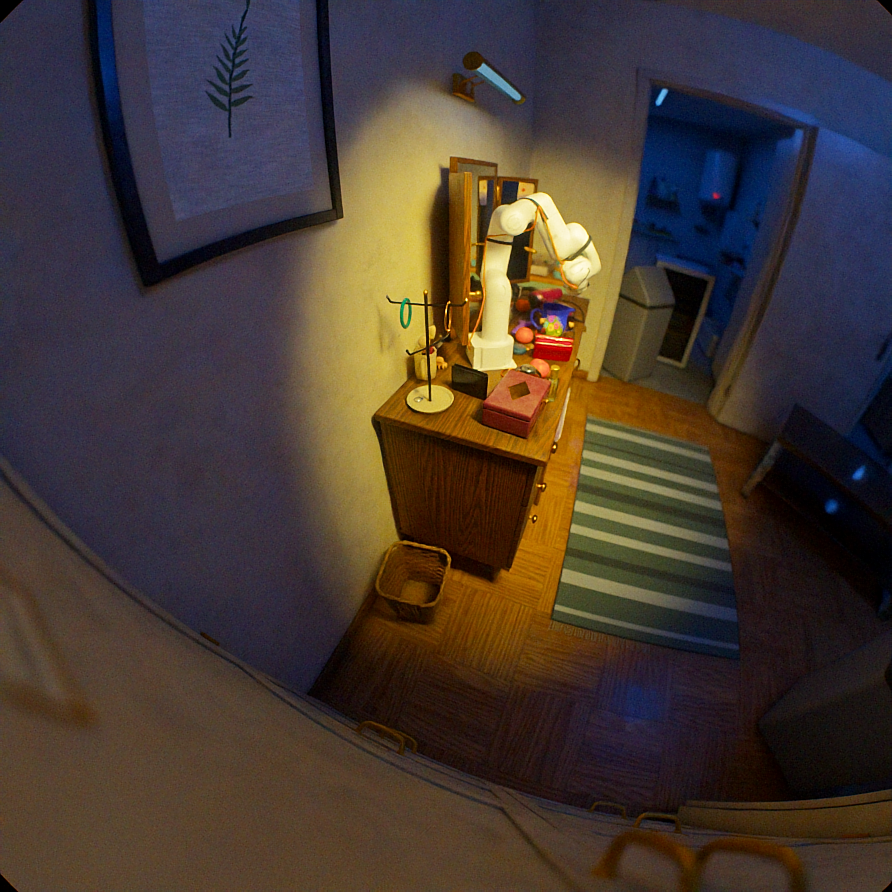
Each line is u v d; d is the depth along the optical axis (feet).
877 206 2.519
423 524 3.937
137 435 1.190
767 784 1.985
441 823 0.584
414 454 3.198
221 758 0.347
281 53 0.974
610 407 7.250
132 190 0.772
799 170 3.249
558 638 3.792
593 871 0.371
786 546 4.383
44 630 0.235
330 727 1.370
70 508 0.926
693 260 12.063
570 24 3.326
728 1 1.716
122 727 0.226
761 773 2.110
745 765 2.248
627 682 3.299
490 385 3.325
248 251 1.451
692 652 3.430
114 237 0.833
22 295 0.589
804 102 2.423
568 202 5.729
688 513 5.058
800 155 3.098
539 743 2.898
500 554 3.705
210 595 1.759
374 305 2.638
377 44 1.452
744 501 5.184
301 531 2.537
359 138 1.777
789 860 0.165
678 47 2.910
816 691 2.077
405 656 3.674
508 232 2.709
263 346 1.764
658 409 7.234
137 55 0.491
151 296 1.077
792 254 4.098
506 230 2.694
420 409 3.018
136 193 0.792
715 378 7.870
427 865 0.311
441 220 3.172
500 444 2.705
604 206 5.496
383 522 3.937
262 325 1.709
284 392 2.026
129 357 1.069
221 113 0.931
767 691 2.829
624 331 7.466
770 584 3.941
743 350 5.857
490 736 2.987
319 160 1.545
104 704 0.236
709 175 9.430
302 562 2.632
